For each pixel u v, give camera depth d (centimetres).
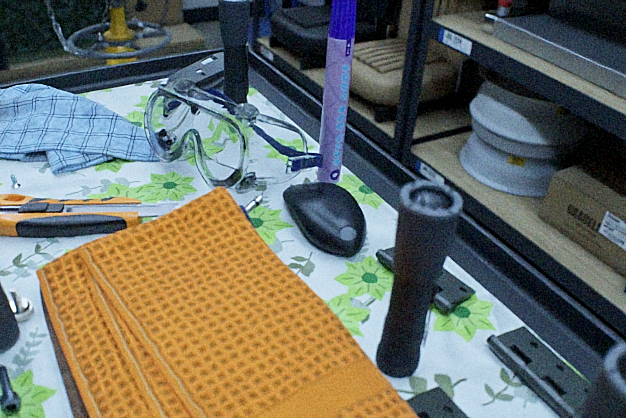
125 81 75.8
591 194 169.5
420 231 31.3
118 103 70.2
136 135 60.9
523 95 187.0
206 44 330.5
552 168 198.3
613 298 157.4
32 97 62.4
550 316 44.0
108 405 33.0
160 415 31.8
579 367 40.0
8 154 58.2
